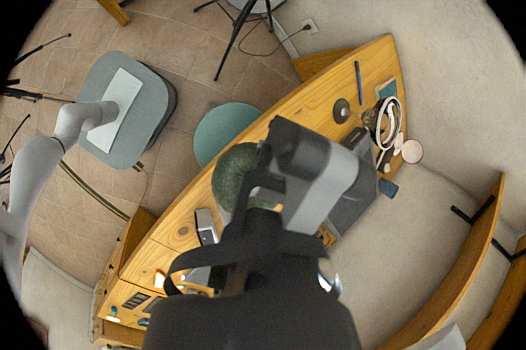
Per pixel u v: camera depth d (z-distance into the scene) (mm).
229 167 123
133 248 631
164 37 529
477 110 174
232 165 123
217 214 346
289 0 457
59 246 533
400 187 662
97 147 428
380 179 620
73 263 669
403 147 563
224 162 125
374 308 418
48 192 403
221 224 363
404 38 269
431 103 368
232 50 740
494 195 159
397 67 374
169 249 331
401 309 342
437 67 240
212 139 531
